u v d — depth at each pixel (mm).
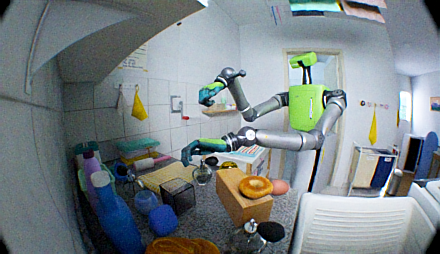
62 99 367
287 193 434
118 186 449
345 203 307
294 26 1605
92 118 592
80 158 409
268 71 1997
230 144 440
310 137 479
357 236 214
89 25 96
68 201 163
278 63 1886
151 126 968
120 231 165
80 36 92
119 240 160
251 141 449
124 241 167
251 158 1213
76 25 80
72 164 413
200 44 1333
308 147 480
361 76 1181
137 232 200
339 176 1541
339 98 539
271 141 460
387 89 917
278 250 214
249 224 213
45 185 74
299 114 797
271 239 169
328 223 310
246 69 2189
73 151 491
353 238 222
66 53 173
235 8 1576
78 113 513
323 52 1476
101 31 164
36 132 77
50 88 154
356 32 1035
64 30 68
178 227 300
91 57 255
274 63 1920
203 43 1371
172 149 1161
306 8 660
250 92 2217
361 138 1304
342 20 1115
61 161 221
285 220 306
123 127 778
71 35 80
